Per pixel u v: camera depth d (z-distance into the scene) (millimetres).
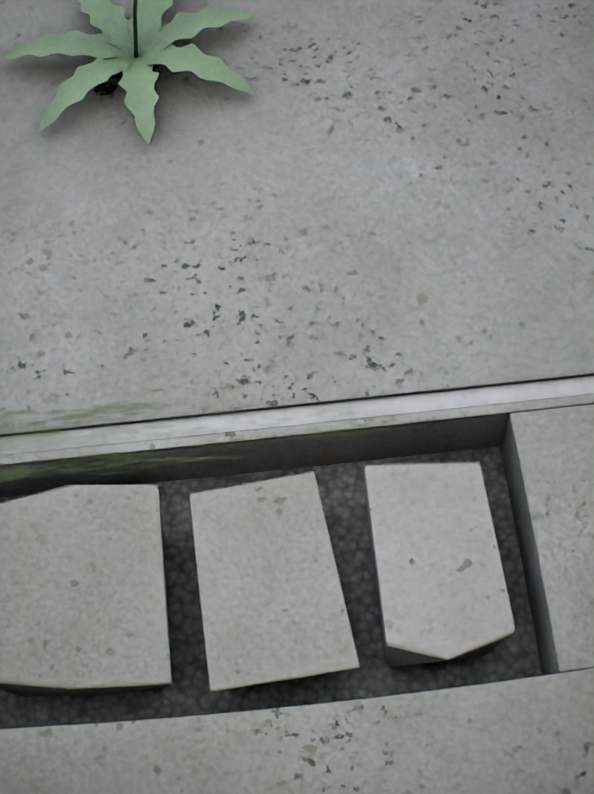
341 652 460
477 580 472
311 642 462
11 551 485
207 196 571
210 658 460
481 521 485
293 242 555
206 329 533
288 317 535
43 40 610
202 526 488
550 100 596
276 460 527
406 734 441
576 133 584
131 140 591
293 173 576
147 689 478
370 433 512
